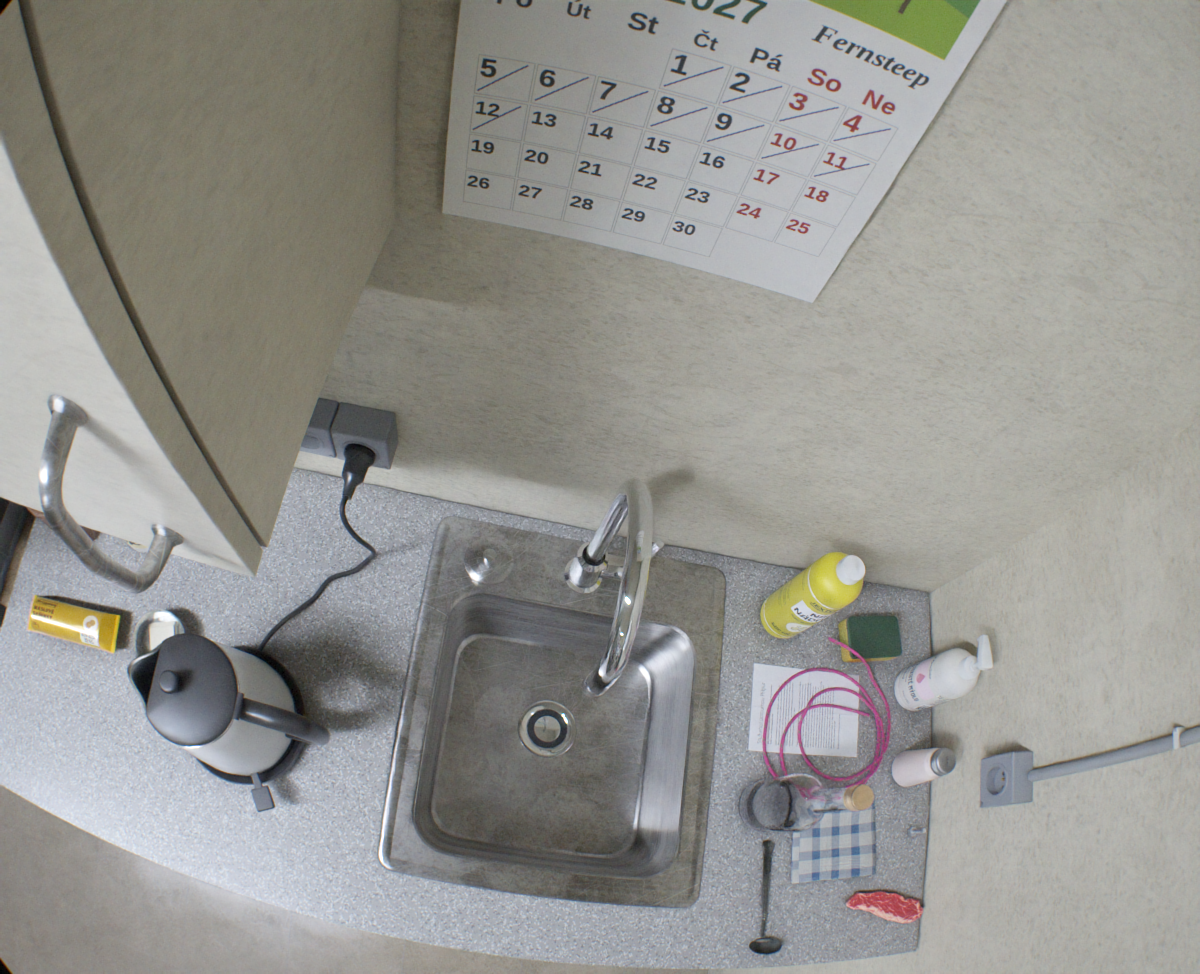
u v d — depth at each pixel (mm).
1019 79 318
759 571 1015
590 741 1016
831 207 440
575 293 568
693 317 578
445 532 929
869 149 390
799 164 412
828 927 793
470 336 633
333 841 719
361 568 878
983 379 588
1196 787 453
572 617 953
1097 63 285
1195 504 553
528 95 387
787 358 609
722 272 514
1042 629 784
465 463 858
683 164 427
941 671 867
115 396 190
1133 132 318
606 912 755
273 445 350
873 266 493
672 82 370
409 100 401
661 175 438
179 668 568
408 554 907
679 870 797
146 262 177
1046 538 816
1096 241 412
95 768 659
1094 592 700
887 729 943
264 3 184
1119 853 525
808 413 680
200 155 188
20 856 1118
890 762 924
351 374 706
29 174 105
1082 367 541
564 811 958
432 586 892
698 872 798
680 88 373
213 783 706
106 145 132
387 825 743
